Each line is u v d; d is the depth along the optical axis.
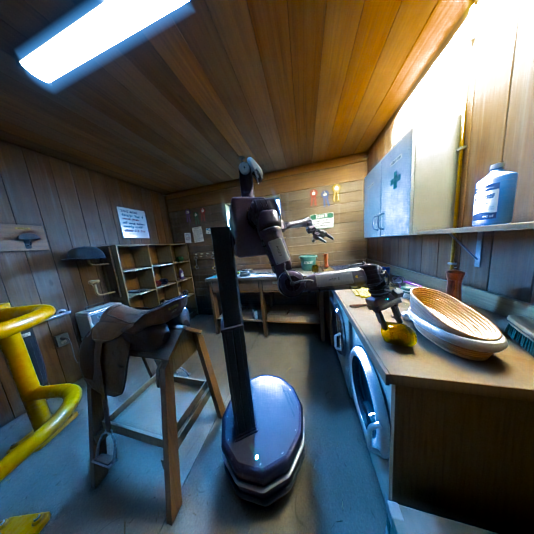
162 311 0.744
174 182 2.274
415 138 0.839
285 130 1.420
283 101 1.127
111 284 1.792
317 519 0.674
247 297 2.637
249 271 2.281
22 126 1.142
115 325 0.783
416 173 0.860
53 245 1.476
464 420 0.408
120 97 0.997
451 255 0.863
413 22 0.763
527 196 0.573
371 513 0.677
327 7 0.688
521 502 0.407
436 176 0.841
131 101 1.029
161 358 0.714
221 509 0.722
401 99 1.198
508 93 0.608
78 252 1.480
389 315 0.735
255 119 1.266
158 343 0.727
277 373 1.450
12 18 0.642
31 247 1.342
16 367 0.999
